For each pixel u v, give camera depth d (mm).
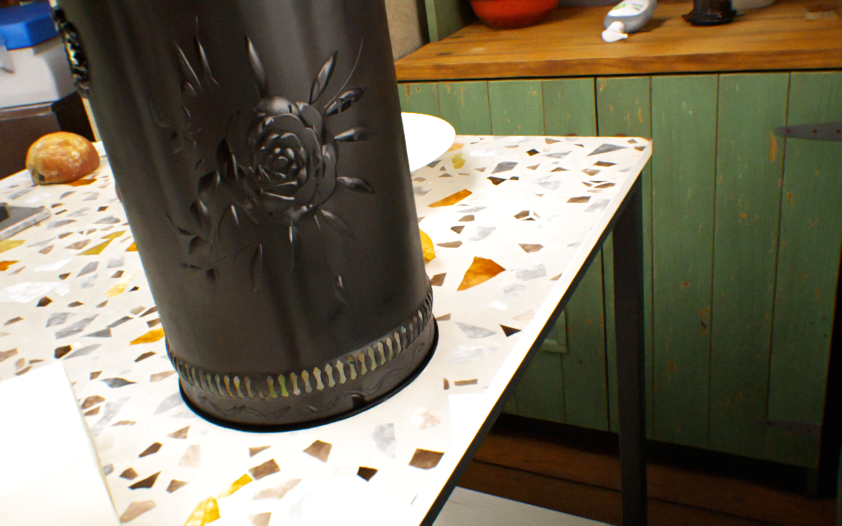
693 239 1359
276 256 470
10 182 1178
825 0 1424
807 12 1332
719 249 1347
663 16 1509
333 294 492
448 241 759
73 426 452
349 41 451
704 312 1413
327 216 472
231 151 440
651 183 1349
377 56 477
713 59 1213
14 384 505
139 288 766
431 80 1593
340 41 446
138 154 456
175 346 539
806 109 1185
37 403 480
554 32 1525
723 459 1616
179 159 446
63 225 967
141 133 447
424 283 570
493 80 1401
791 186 1246
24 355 677
